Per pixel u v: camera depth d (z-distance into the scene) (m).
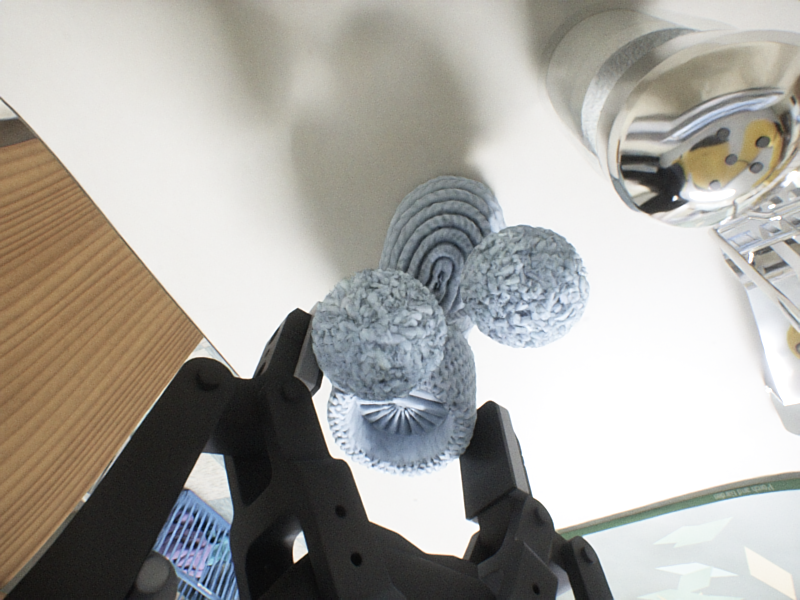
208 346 1.290
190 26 0.154
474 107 0.156
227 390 0.099
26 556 0.410
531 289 0.121
